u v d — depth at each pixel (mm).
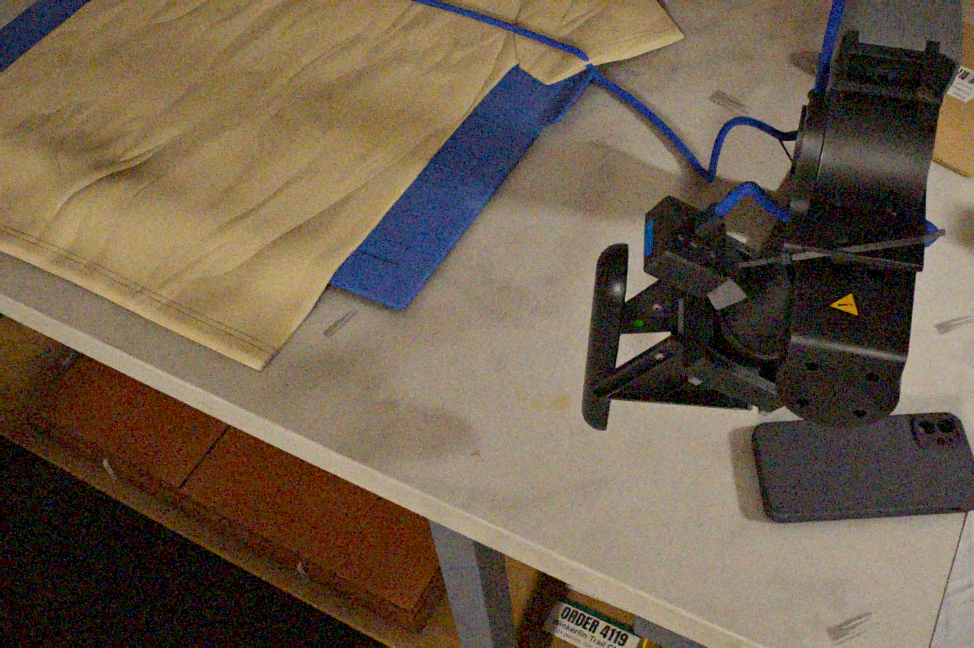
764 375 623
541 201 936
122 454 1580
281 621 1664
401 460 775
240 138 1003
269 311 873
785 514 710
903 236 503
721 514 726
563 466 761
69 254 932
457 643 1411
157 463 1564
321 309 875
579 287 869
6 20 1207
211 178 968
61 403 1654
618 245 613
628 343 828
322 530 1471
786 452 741
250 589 1704
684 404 651
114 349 866
